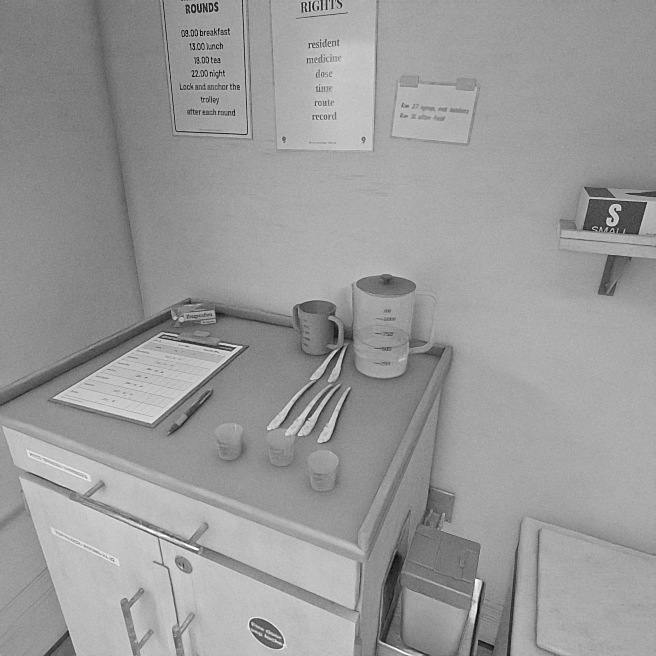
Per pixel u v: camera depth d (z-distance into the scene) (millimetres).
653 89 708
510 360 953
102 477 730
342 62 876
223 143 1043
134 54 1053
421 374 910
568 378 918
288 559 613
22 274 1001
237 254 1137
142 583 804
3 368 998
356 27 844
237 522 630
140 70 1062
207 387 860
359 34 846
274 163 1009
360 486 630
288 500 606
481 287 924
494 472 1064
